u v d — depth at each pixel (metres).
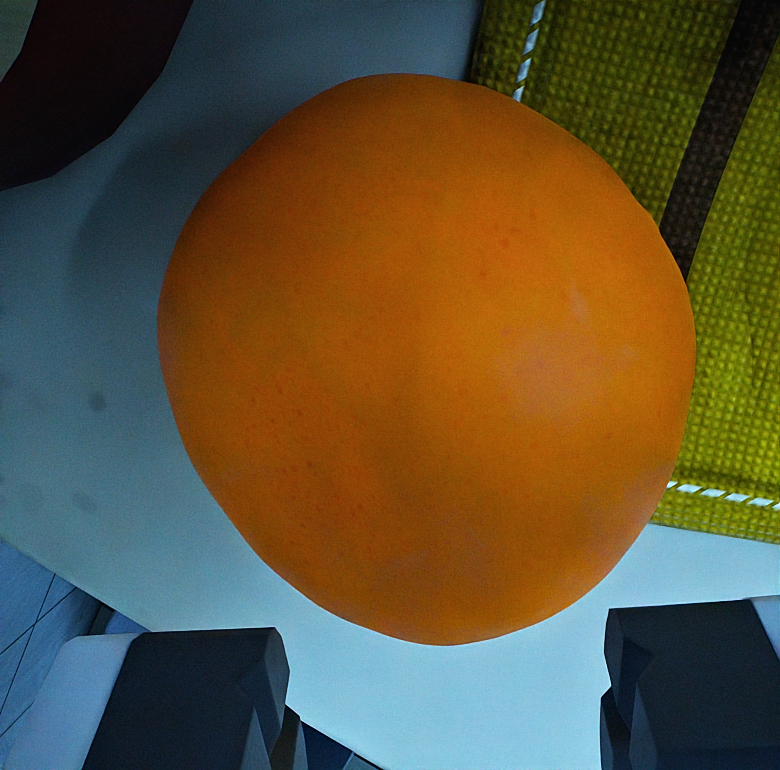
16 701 0.981
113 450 0.158
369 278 0.086
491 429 0.090
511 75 0.120
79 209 0.138
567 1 0.115
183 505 0.162
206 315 0.098
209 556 0.167
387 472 0.097
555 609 0.114
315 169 0.088
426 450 0.092
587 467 0.094
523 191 0.087
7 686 0.912
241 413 0.103
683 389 0.100
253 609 0.171
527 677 0.170
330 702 0.180
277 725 0.063
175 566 0.169
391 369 0.089
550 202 0.087
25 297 0.146
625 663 0.061
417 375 0.088
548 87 0.120
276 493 0.110
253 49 0.124
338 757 0.848
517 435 0.090
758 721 0.053
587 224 0.089
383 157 0.086
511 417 0.089
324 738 0.913
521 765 0.181
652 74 0.118
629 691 0.062
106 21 0.104
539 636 0.166
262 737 0.058
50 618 0.920
